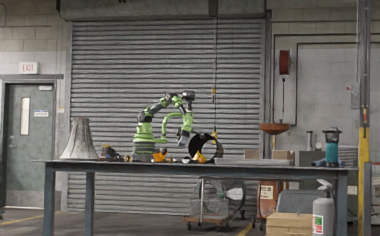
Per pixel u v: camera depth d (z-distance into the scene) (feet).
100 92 34.112
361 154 22.738
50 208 12.282
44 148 35.285
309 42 32.057
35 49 35.130
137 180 33.450
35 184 35.287
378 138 31.338
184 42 33.310
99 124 34.006
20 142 35.582
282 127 27.062
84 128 12.663
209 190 31.040
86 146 12.565
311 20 32.255
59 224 27.545
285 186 27.015
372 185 29.832
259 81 32.442
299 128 32.115
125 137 33.704
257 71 32.487
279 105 32.364
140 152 13.297
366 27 22.744
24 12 35.363
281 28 32.532
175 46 33.393
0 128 35.287
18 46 35.336
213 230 26.689
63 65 34.762
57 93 34.751
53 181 12.350
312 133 31.974
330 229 15.269
